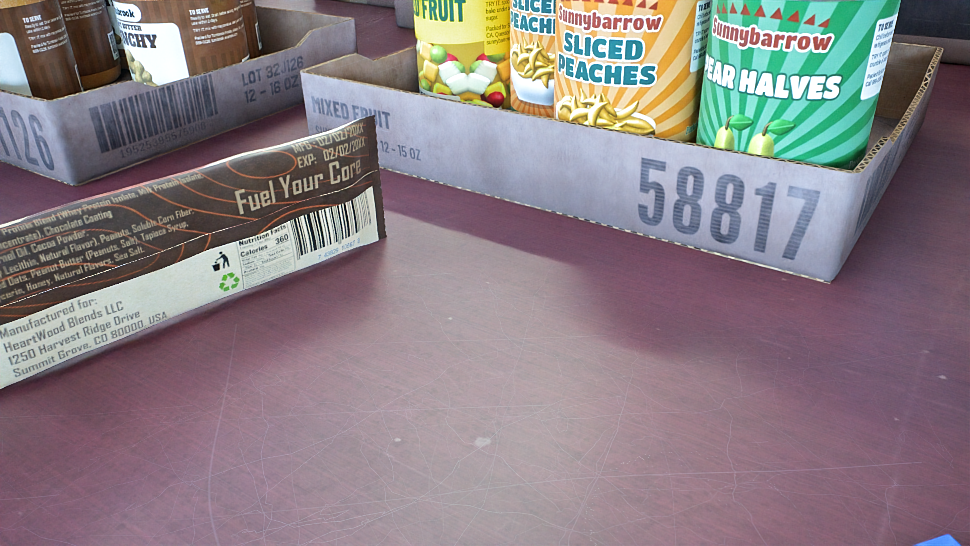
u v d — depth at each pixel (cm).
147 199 27.3
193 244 28.9
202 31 47.8
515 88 46.8
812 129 30.2
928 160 43.0
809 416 24.3
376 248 35.4
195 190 28.4
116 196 26.8
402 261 34.2
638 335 28.6
